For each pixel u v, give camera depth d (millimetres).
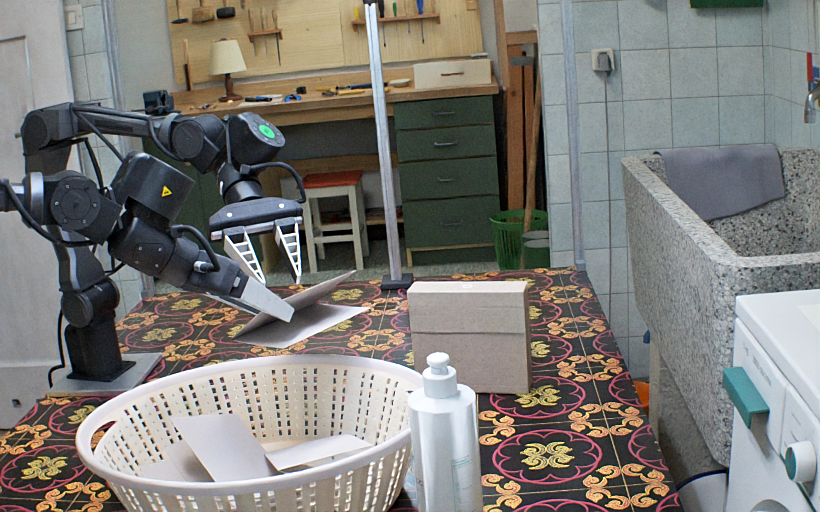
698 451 2059
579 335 1367
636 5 2475
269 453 979
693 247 1308
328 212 4767
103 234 825
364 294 1664
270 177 4546
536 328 1414
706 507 1934
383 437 1036
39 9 2380
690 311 1392
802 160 1938
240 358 1399
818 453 780
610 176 2629
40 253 2613
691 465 2071
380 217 4605
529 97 4067
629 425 1063
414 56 4529
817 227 1920
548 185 2689
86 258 1304
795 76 2283
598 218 2670
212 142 1156
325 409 1084
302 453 925
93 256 1320
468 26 4466
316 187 4190
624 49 2515
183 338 1511
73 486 1017
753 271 1153
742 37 2478
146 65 4643
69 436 1156
